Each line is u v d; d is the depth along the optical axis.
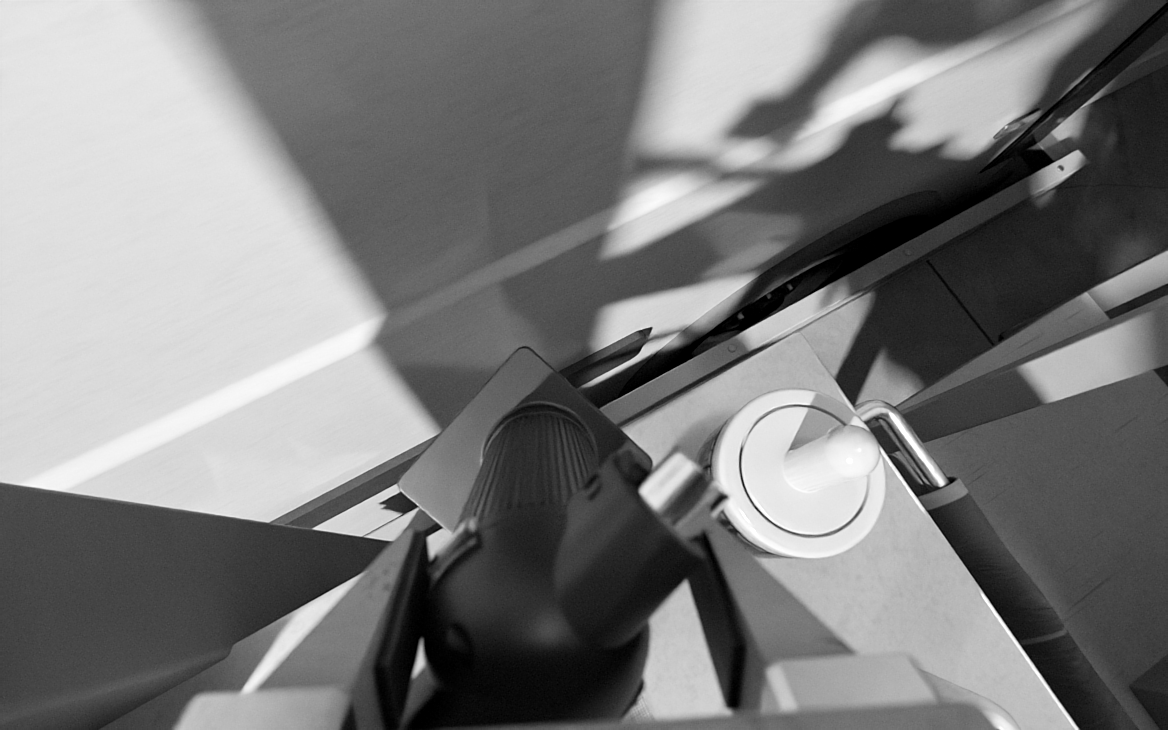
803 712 0.055
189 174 0.315
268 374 0.530
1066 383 0.591
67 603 0.236
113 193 0.302
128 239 0.331
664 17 0.397
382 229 0.439
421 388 0.724
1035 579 0.924
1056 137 1.478
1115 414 1.013
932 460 0.436
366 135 0.354
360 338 0.550
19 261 0.309
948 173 1.175
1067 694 0.398
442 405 0.821
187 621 0.303
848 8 0.501
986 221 1.335
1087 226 1.405
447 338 0.636
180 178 0.315
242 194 0.345
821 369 0.397
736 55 0.477
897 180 1.021
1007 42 0.722
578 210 0.565
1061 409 1.010
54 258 0.318
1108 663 0.894
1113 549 0.945
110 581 0.265
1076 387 0.583
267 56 0.282
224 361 0.482
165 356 0.438
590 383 1.167
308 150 0.342
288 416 0.602
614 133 0.485
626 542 0.090
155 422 0.507
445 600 0.096
